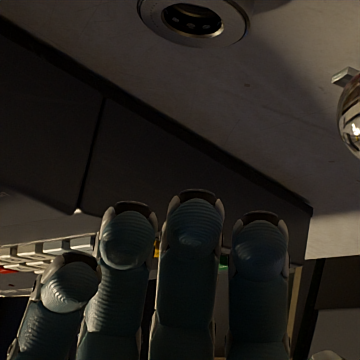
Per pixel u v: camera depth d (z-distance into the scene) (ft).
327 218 2.119
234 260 0.770
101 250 0.756
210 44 1.379
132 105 1.696
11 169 1.493
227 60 1.523
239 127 1.754
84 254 0.701
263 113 1.679
